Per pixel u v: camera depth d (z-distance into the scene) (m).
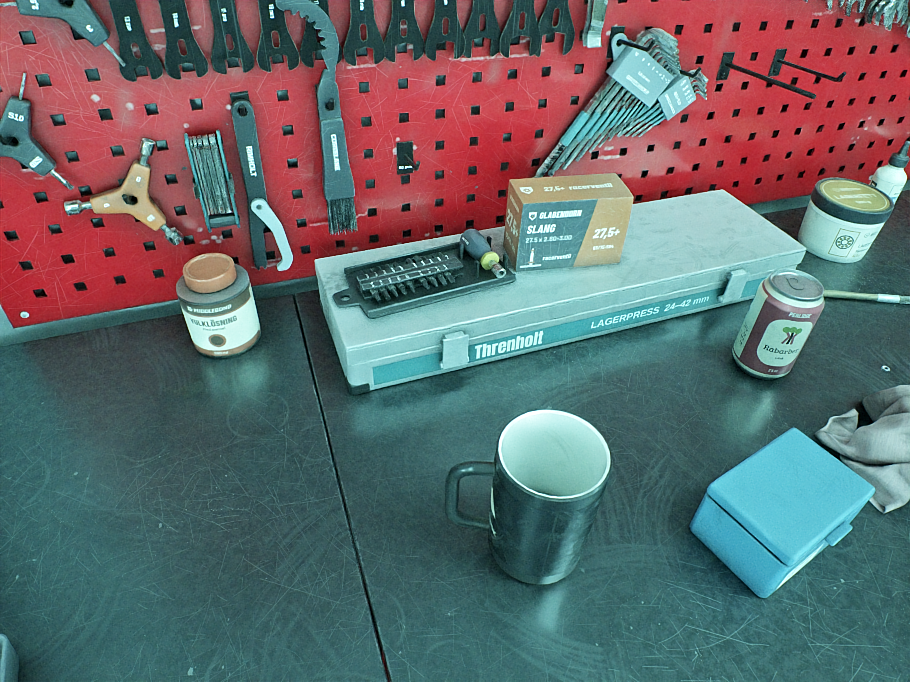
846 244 0.839
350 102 0.659
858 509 0.491
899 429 0.554
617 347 0.713
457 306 0.653
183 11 0.542
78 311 0.709
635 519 0.540
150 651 0.444
